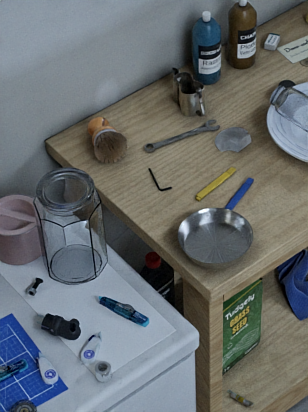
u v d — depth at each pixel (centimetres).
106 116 246.5
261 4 264.0
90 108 245.9
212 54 246.2
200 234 218.2
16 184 244.6
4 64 221.5
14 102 229.5
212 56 246.6
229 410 265.5
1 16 213.7
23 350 207.3
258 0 262.4
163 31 246.8
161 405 216.7
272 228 220.2
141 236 223.7
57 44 227.8
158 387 211.7
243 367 274.2
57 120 241.2
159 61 251.9
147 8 239.1
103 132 233.5
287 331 281.5
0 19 214.0
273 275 294.9
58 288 217.9
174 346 207.0
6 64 221.8
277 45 262.0
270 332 281.5
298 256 293.5
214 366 236.9
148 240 221.7
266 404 266.3
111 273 220.1
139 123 244.3
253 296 261.7
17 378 202.9
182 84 249.3
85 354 204.8
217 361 236.5
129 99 250.3
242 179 230.4
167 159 235.7
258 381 271.0
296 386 271.6
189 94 240.9
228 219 219.4
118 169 234.2
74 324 208.0
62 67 232.7
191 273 212.8
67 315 213.0
